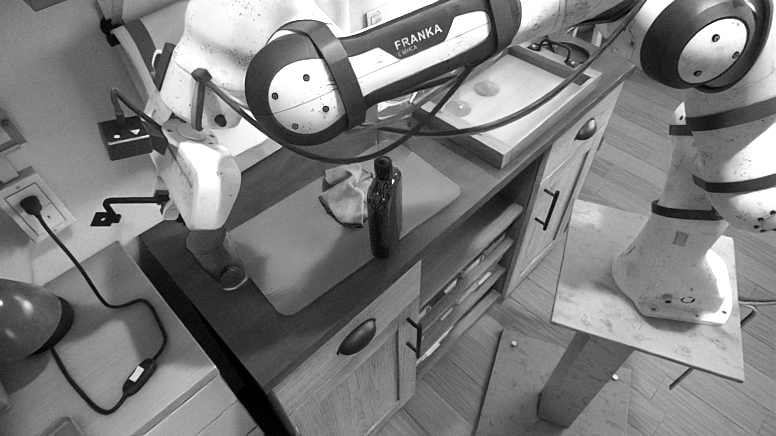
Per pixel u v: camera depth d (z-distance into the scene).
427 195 1.012
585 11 0.470
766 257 1.945
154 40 0.727
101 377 0.758
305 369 0.865
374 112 1.208
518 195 1.393
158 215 0.985
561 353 1.698
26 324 0.661
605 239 1.040
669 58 0.465
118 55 0.762
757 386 1.607
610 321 0.913
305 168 1.084
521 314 1.818
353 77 0.410
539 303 1.845
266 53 0.405
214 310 0.854
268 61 0.403
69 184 0.816
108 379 0.755
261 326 0.830
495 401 1.597
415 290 1.051
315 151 1.120
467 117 1.169
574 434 1.520
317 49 0.402
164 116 0.556
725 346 0.871
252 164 1.099
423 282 1.250
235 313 0.848
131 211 0.934
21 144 0.728
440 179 1.042
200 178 0.484
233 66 0.479
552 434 1.522
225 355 1.433
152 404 0.727
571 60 1.254
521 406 1.583
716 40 0.445
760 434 1.507
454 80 0.499
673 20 0.453
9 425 0.712
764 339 1.715
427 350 1.479
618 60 1.326
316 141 0.445
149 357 0.778
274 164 1.096
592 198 2.187
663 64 0.472
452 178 1.048
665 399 1.592
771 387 1.602
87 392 0.742
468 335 1.770
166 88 0.493
